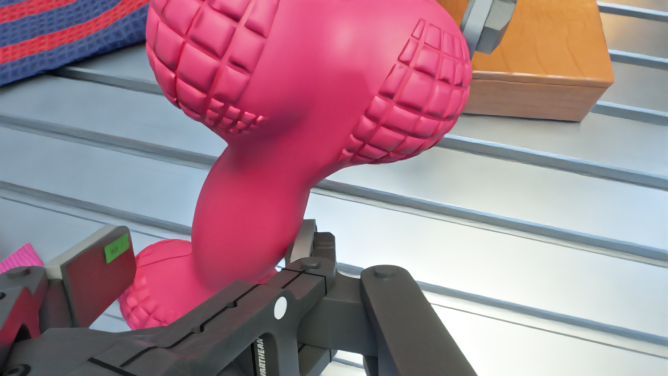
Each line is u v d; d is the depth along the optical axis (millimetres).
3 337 74
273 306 82
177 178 259
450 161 256
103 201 254
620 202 239
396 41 78
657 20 310
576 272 223
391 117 80
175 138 273
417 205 252
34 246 243
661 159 250
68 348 78
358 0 83
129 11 305
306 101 84
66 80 299
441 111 83
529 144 259
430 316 82
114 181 260
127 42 303
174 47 71
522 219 238
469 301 231
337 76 81
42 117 285
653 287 218
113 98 290
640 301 215
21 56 302
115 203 254
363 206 246
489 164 254
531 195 244
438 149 260
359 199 261
